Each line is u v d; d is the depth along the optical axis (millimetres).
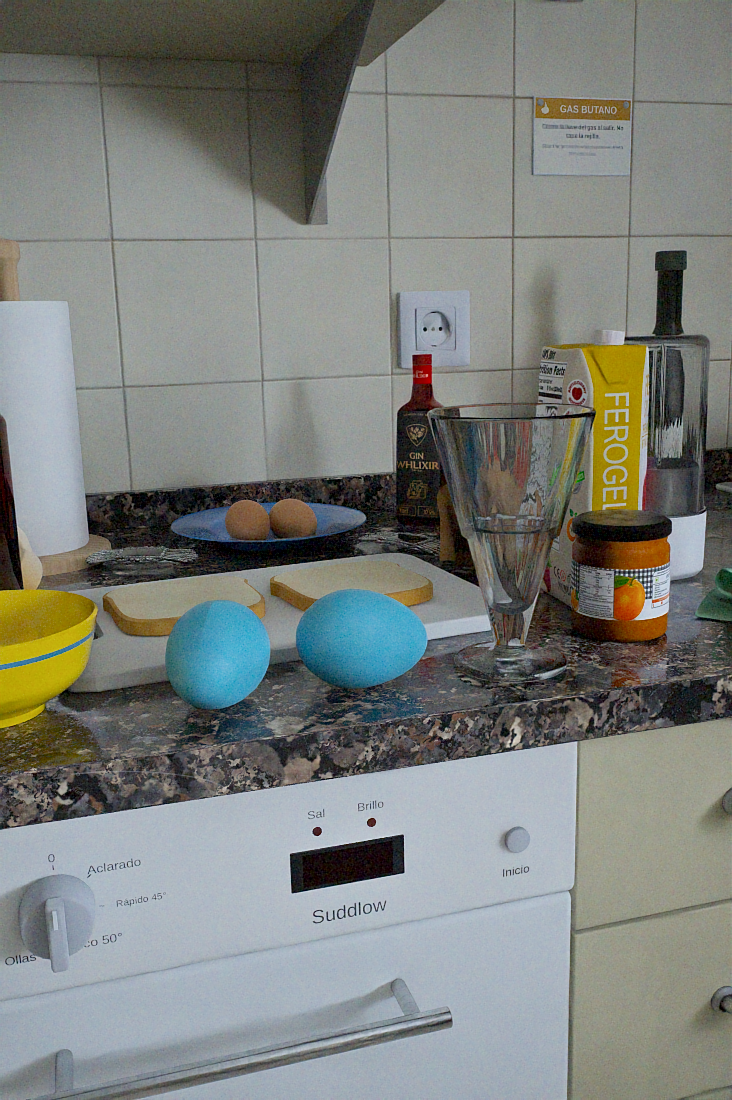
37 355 888
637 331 1241
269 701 593
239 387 1120
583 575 682
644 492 750
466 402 1198
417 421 1044
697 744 672
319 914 604
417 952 634
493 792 621
